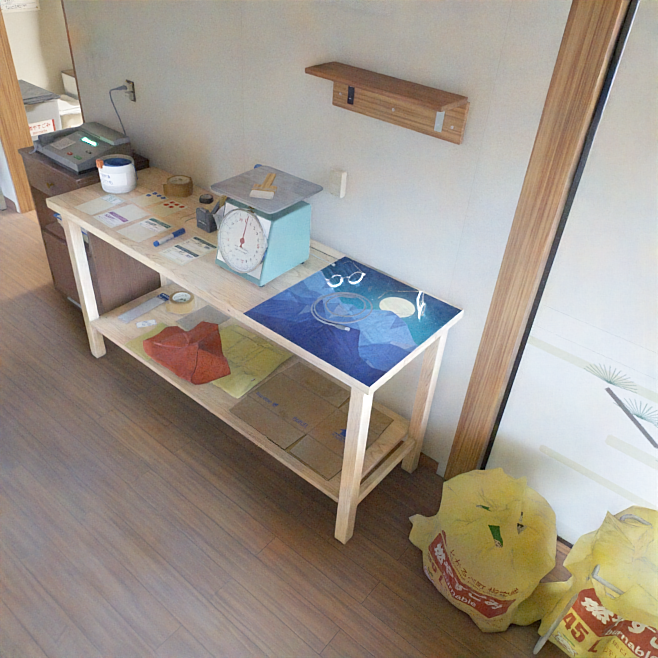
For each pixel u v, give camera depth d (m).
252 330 2.624
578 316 1.693
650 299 1.545
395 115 1.724
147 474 2.215
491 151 1.607
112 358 2.720
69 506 2.082
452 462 2.232
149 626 1.772
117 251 2.688
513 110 1.522
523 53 1.447
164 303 2.740
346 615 1.841
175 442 2.348
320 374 2.406
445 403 2.123
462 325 1.924
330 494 1.954
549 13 1.373
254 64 2.004
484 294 1.819
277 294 1.864
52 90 4.307
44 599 1.814
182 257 2.002
